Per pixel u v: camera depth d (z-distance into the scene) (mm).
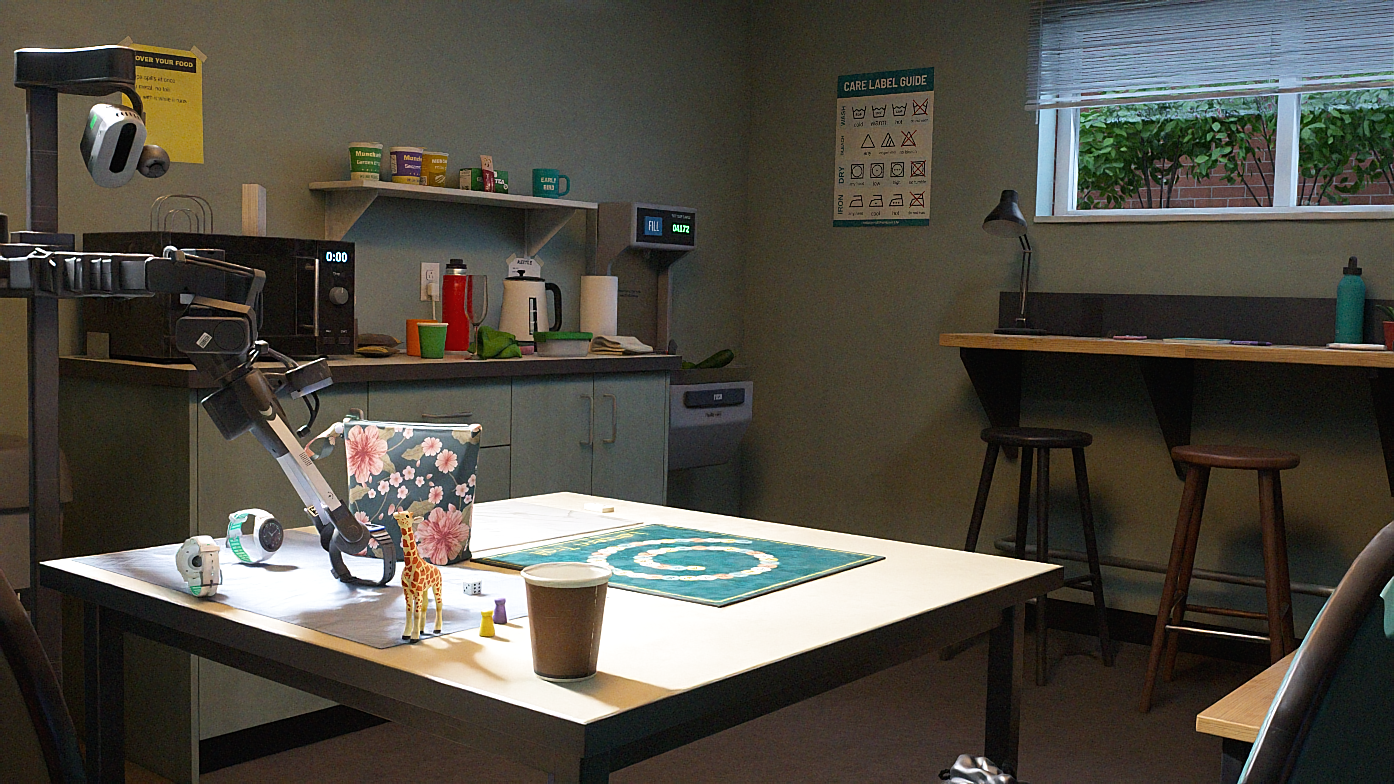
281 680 1405
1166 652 3942
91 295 1613
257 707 3029
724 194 5181
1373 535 3946
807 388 5158
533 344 3923
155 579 1547
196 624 1418
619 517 2074
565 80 4483
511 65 4293
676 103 4928
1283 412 4090
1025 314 4549
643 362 3931
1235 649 4202
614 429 3835
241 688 2994
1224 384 4196
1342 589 835
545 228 4340
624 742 1112
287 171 3684
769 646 1326
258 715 3032
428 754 3180
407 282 4028
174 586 1514
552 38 4425
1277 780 784
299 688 1386
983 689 3836
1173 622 3906
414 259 4043
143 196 3366
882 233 4929
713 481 5241
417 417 3334
